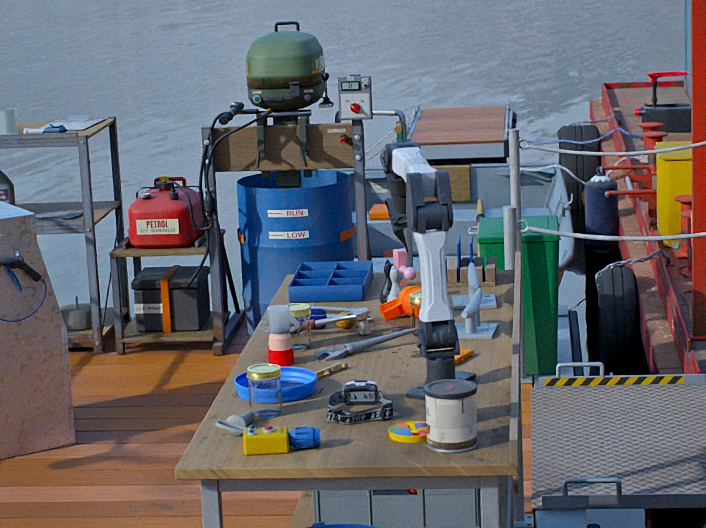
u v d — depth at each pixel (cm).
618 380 675.9
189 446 368.6
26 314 620.8
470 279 472.1
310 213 742.0
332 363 425.4
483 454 355.7
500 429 370.8
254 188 744.2
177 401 684.3
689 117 1276.5
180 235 744.2
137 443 636.8
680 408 646.1
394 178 420.8
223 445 368.3
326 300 485.1
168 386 704.5
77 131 757.3
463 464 350.3
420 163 404.4
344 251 755.5
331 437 370.4
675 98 1458.8
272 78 725.8
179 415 666.4
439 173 397.3
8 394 622.1
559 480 577.3
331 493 466.0
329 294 484.6
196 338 749.5
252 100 733.0
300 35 736.8
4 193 765.2
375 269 1025.9
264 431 362.1
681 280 840.8
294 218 741.3
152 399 688.3
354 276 503.4
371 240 1159.8
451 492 463.7
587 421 636.1
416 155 409.6
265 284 751.0
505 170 1222.6
